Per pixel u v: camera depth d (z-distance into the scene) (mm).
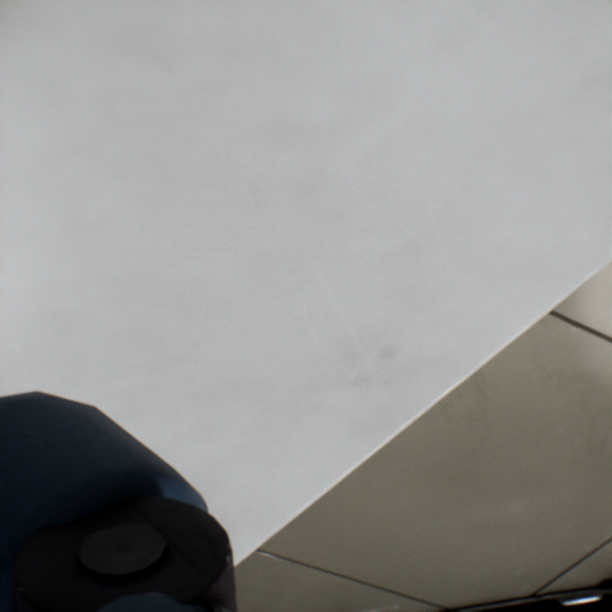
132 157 247
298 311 278
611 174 268
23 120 238
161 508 138
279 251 267
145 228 258
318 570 2016
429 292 280
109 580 129
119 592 128
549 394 1853
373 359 290
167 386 285
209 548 132
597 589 2149
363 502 1933
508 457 1923
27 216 251
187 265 265
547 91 253
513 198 268
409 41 241
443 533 2009
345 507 1934
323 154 254
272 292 273
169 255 263
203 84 240
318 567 2011
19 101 236
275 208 260
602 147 264
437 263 276
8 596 135
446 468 1916
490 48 245
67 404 150
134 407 287
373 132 252
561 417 1888
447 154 258
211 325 276
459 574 2080
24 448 143
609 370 1843
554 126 258
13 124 238
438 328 287
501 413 1862
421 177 261
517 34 244
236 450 301
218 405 291
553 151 262
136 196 253
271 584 2018
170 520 136
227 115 245
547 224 274
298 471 309
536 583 2128
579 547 2087
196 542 133
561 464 1953
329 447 305
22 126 239
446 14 239
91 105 239
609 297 1754
